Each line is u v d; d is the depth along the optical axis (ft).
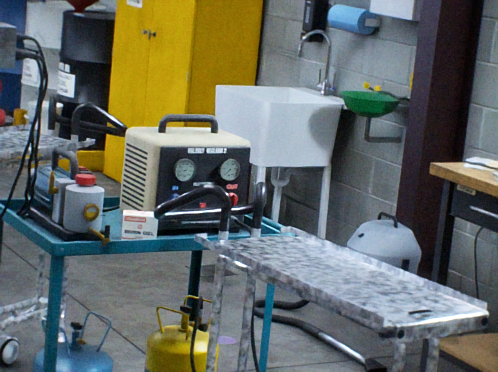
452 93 20.466
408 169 20.441
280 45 25.243
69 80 29.044
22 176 27.750
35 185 12.709
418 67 20.187
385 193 22.360
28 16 31.030
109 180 28.231
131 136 12.978
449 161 20.739
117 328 18.460
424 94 20.067
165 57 26.012
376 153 22.569
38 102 11.479
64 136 29.320
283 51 25.178
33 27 30.846
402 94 21.904
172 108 25.777
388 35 22.226
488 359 16.635
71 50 28.922
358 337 19.155
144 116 26.878
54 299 11.829
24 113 30.009
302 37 23.106
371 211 22.719
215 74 25.465
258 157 22.267
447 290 10.657
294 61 24.818
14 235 22.907
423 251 20.150
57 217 12.327
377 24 22.374
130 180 13.012
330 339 18.597
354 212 23.163
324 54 23.927
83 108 15.824
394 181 22.131
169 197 12.660
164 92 26.071
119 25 27.877
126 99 27.622
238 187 13.020
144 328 18.580
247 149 12.974
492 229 16.182
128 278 20.982
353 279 10.869
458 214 16.736
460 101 20.560
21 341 17.524
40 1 31.007
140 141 12.801
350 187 23.275
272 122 22.107
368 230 19.724
